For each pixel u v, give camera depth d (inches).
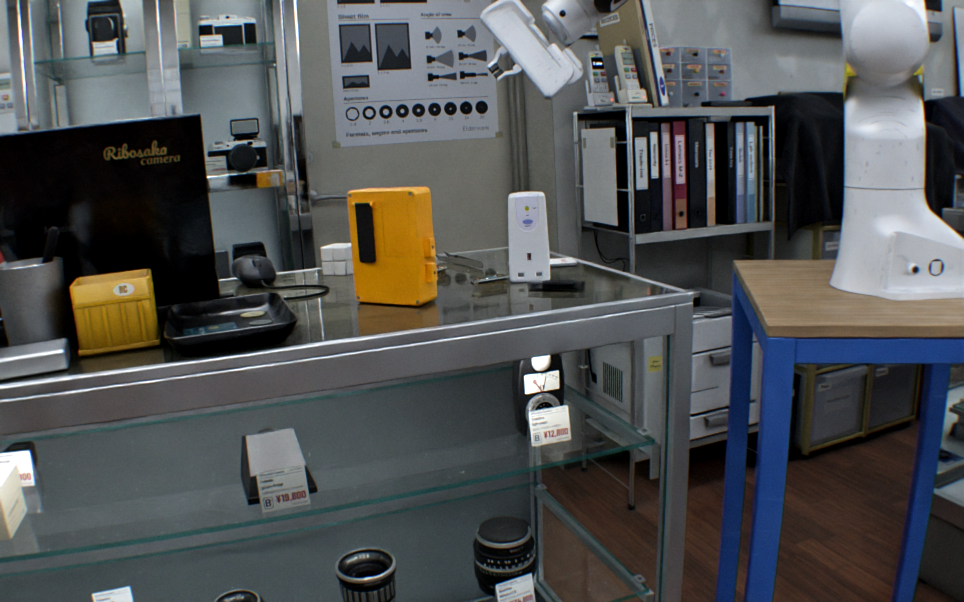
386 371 27.70
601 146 80.96
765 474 33.57
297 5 84.76
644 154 76.90
